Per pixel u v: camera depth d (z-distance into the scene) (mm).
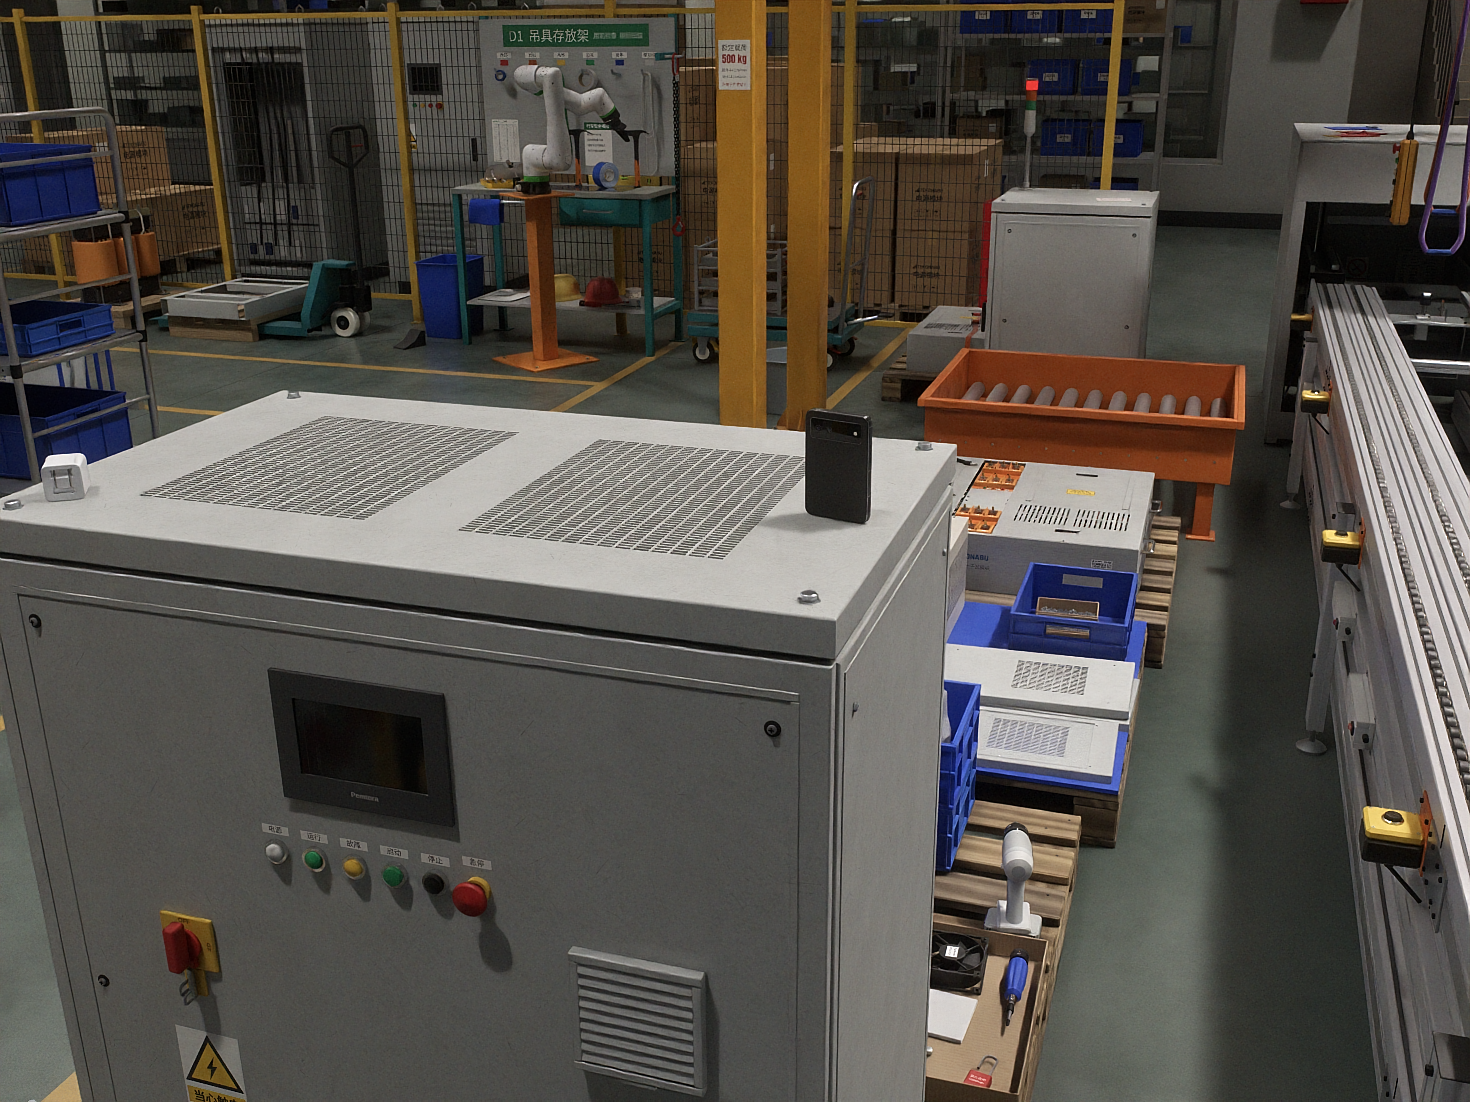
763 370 5611
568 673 1392
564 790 1440
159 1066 1782
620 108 8142
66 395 5248
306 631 1477
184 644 1538
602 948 1492
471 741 1457
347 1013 1644
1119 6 7218
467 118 8564
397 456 1781
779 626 1301
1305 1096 2483
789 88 6030
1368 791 2881
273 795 1569
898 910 1751
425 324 8638
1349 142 5835
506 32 8208
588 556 1438
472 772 1470
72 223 4777
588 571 1398
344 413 1981
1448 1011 1899
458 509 1581
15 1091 2518
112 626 1563
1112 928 2950
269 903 1626
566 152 7492
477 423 1925
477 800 1480
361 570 1431
